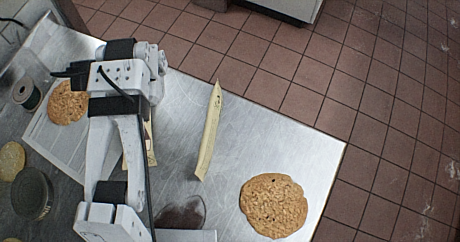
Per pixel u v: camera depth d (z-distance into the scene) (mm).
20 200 424
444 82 1622
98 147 236
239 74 1592
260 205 452
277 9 1658
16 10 480
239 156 492
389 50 1692
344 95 1558
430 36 1769
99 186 230
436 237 1253
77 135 498
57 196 454
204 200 463
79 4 1815
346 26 1749
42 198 428
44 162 477
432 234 1261
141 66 247
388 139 1465
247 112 522
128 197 227
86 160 233
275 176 473
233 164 487
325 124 1491
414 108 1540
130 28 1712
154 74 295
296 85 1573
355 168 1404
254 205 453
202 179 465
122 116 242
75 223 198
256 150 497
